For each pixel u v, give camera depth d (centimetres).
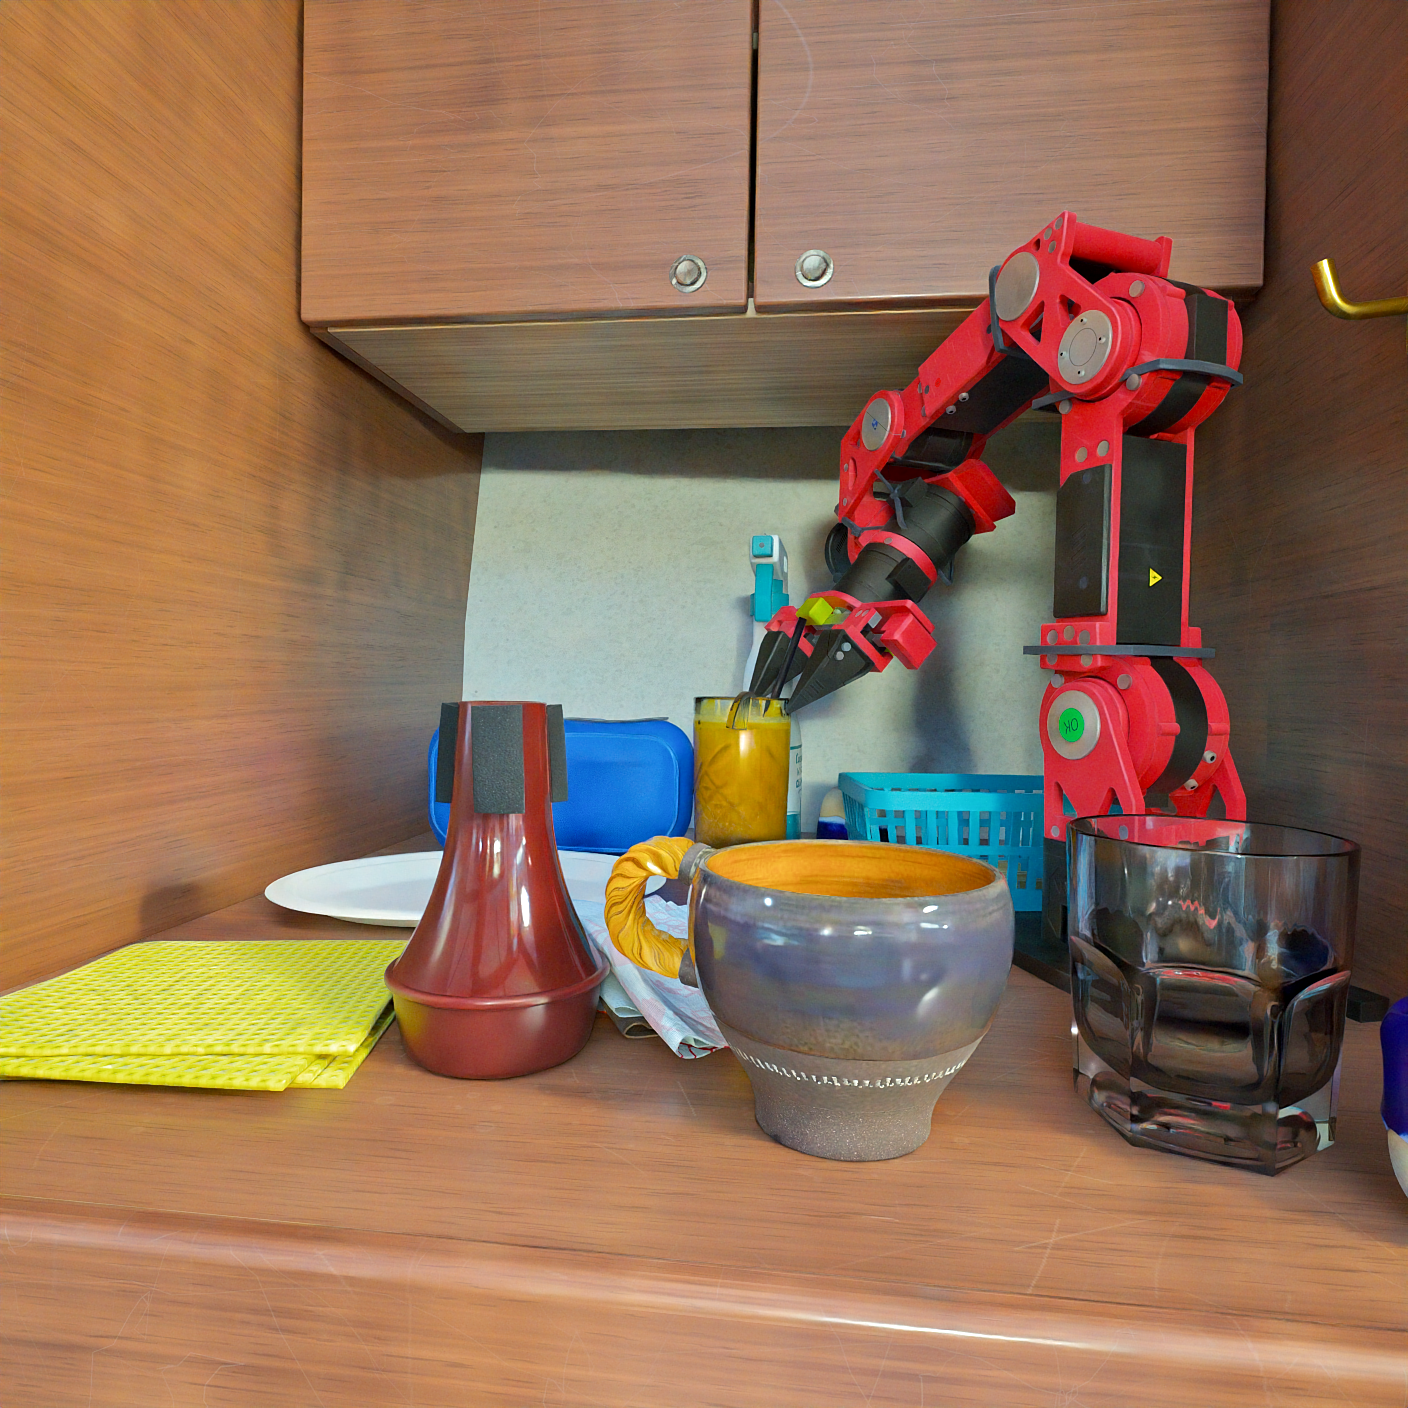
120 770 50.5
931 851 35.0
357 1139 29.8
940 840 74.0
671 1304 19.3
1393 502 45.0
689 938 30.9
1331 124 51.1
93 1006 38.0
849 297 60.8
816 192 61.0
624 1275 19.8
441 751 37.4
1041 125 59.1
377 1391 20.1
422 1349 20.0
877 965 26.3
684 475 104.7
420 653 88.5
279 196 64.2
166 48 52.9
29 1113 31.2
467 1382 19.9
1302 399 53.7
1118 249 51.5
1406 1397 17.5
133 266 50.7
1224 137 57.8
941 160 60.0
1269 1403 17.8
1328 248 51.2
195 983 41.1
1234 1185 27.9
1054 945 50.4
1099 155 58.7
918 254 60.2
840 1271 23.5
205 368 56.8
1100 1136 30.8
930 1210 26.3
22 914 44.4
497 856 35.3
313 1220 25.3
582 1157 28.9
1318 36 52.7
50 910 46.0
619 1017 39.3
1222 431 64.2
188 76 54.8
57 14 45.4
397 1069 35.2
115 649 49.9
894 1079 27.6
